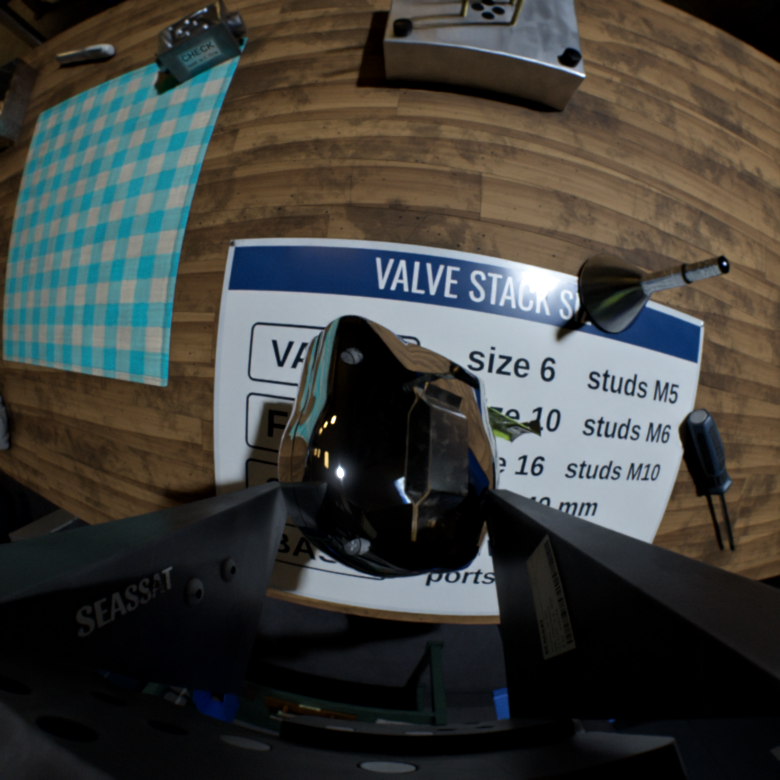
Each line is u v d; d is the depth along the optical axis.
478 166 0.190
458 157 0.190
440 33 0.133
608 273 0.172
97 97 0.189
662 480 0.211
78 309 0.227
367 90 0.184
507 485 0.221
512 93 0.170
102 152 0.200
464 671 1.276
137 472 0.247
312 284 0.210
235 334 0.218
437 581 0.237
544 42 0.127
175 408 0.233
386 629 1.247
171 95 0.188
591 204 0.187
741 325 0.185
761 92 0.133
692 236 0.179
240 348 0.219
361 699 1.258
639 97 0.160
